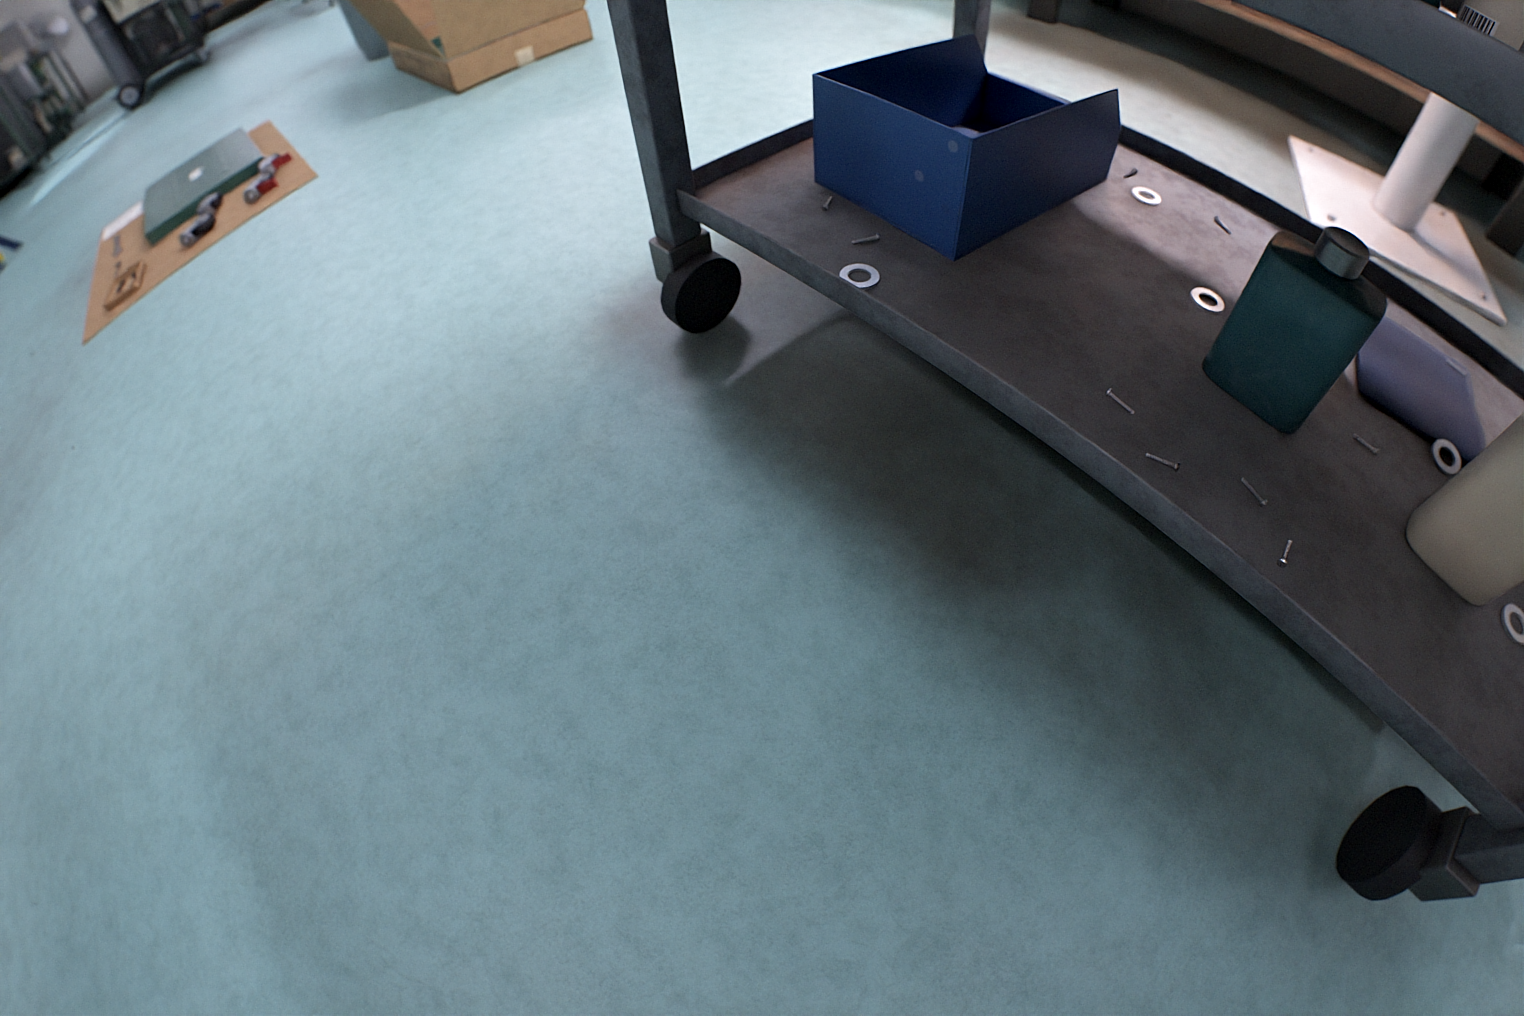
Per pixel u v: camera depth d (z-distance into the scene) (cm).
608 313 80.6
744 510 62.4
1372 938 32.9
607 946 41.1
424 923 41.8
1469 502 30.3
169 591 61.3
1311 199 91.8
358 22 172.4
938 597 55.9
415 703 53.0
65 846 42.5
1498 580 29.9
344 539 63.8
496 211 99.9
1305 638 33.3
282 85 197.2
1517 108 11.4
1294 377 39.6
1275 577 36.6
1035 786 45.8
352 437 72.5
